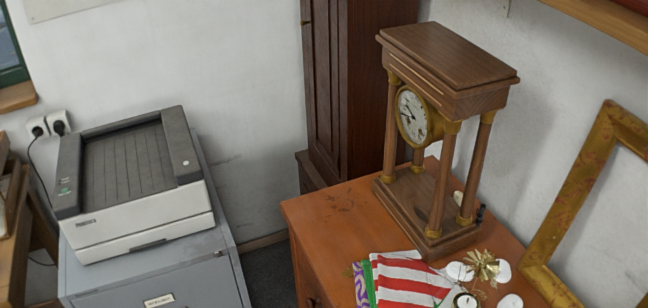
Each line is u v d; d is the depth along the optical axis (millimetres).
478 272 734
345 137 1260
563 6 483
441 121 793
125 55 1304
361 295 855
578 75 754
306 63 1403
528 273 862
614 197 742
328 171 1489
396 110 877
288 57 1553
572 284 895
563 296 794
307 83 1447
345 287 887
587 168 735
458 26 1047
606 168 746
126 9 1227
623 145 697
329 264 935
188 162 1036
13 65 1270
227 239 1115
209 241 1109
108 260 1055
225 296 1195
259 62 1518
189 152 1070
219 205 1213
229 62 1471
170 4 1277
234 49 1452
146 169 1075
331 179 1482
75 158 1064
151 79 1386
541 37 813
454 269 896
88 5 1165
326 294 881
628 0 448
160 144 1158
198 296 1151
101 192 1009
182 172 1012
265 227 1975
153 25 1291
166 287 1084
